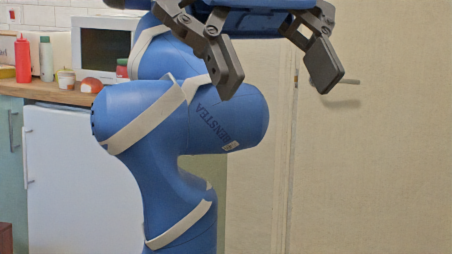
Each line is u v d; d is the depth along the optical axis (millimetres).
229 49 401
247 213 2462
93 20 2121
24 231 2242
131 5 981
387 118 1830
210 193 812
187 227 786
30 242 2214
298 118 1755
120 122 738
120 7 984
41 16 2769
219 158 2381
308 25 459
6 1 2850
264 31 473
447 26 1810
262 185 2404
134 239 1981
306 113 1758
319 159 1803
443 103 1867
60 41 2361
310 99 1751
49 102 2164
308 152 1789
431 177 1918
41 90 2047
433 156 1902
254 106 784
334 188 1839
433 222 1958
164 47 866
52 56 2231
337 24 1720
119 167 1954
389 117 1831
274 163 2342
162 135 750
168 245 792
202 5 450
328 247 1881
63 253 2146
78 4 2657
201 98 765
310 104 1755
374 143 1839
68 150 2044
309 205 1830
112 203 1996
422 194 1924
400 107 1833
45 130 2076
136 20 2036
